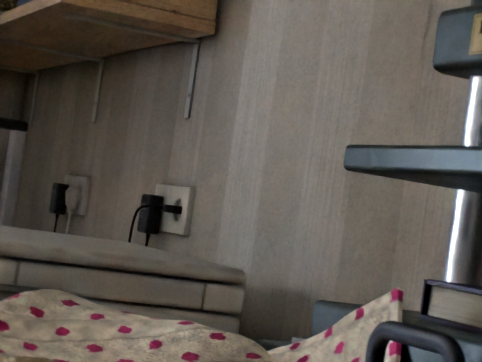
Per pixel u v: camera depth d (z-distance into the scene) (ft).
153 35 7.035
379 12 5.105
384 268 4.779
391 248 4.753
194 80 6.928
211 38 6.794
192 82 6.928
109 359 2.210
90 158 8.561
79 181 8.603
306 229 5.427
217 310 4.758
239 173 6.182
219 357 2.202
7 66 10.107
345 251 5.080
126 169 7.812
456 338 2.218
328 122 5.381
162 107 7.362
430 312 2.547
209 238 6.416
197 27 6.609
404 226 4.690
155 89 7.523
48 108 9.802
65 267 4.499
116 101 8.204
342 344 2.523
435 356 2.264
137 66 7.904
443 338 1.844
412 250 4.614
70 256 4.497
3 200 9.601
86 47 8.072
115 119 8.168
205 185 6.569
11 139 9.639
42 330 2.295
